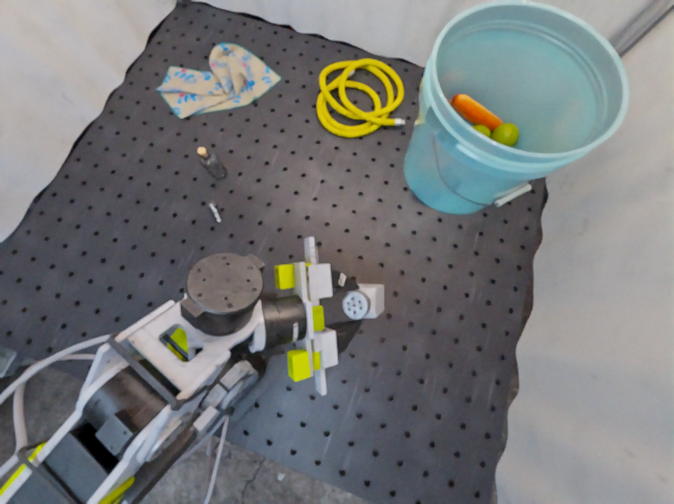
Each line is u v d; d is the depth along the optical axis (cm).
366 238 65.5
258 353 56.5
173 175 68.1
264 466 112.6
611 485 34.0
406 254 63.3
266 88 75.1
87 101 68.9
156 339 22.4
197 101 73.5
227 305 21.4
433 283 61.6
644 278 39.1
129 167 68.5
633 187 45.2
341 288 37.0
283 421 54.2
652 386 33.0
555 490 41.0
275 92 74.9
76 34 62.4
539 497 42.3
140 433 20.7
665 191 40.5
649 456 32.0
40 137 62.9
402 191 67.5
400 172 68.9
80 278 61.2
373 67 75.7
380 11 67.9
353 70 75.2
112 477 20.9
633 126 48.3
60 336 58.0
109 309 59.5
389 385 56.1
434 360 57.4
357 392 55.7
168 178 67.8
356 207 66.3
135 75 76.0
